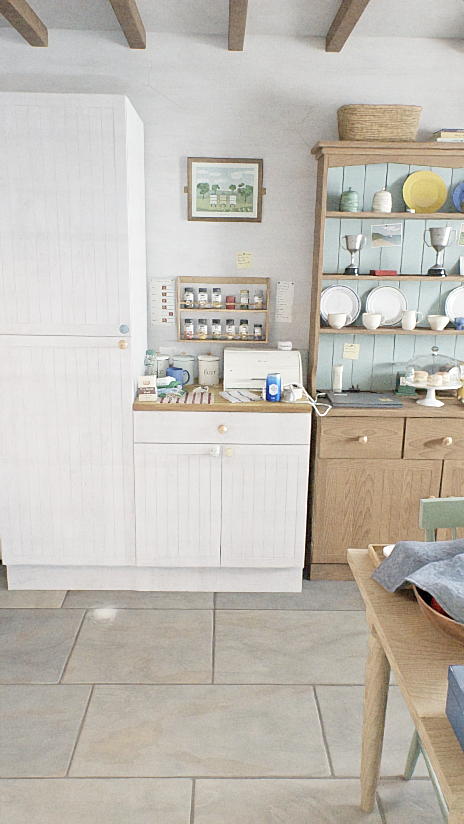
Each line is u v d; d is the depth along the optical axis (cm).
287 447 272.8
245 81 291.4
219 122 295.5
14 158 243.9
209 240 308.3
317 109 294.9
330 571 305.5
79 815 178.6
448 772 98.7
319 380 323.9
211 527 281.4
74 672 237.8
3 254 252.5
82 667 240.7
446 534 300.9
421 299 314.6
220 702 223.2
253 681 234.4
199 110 294.1
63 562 285.6
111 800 183.5
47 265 253.7
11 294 256.3
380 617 139.8
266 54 288.9
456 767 99.7
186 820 177.5
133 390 269.2
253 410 267.4
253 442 272.0
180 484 276.3
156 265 310.8
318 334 299.6
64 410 268.4
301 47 288.4
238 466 274.7
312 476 301.8
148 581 293.1
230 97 293.0
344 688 231.6
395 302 312.8
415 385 288.0
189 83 291.3
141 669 240.0
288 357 296.5
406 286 313.0
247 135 297.1
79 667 240.7
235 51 288.4
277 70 290.5
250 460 274.1
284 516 280.7
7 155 243.6
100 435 271.4
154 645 254.5
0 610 277.6
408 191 299.4
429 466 292.3
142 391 270.0
